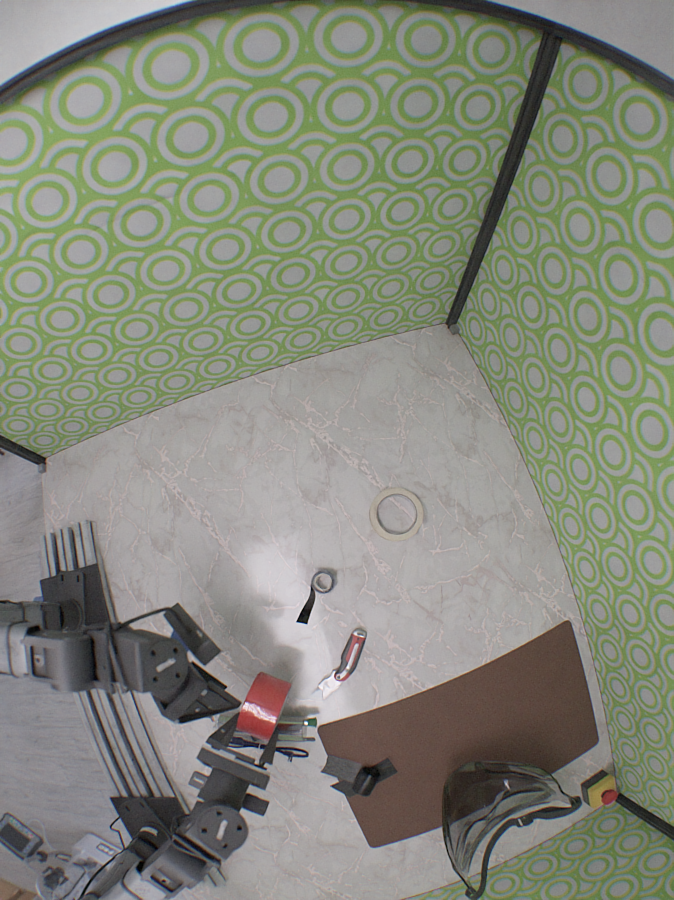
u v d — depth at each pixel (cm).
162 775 51.4
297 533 70.2
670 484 36.4
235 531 70.3
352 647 62.0
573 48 18.0
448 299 75.5
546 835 47.1
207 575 67.6
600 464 50.5
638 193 25.0
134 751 54.1
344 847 49.4
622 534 48.3
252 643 63.9
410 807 52.4
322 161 36.9
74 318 44.7
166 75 19.6
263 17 16.5
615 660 52.9
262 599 66.4
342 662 61.2
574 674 59.9
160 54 17.0
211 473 73.7
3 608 38.0
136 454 75.0
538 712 57.9
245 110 27.0
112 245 37.0
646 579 43.6
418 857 47.9
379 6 16.9
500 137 36.5
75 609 57.9
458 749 56.4
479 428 76.5
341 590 67.0
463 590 66.7
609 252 33.9
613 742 52.6
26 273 33.1
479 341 76.0
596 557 56.3
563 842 43.1
